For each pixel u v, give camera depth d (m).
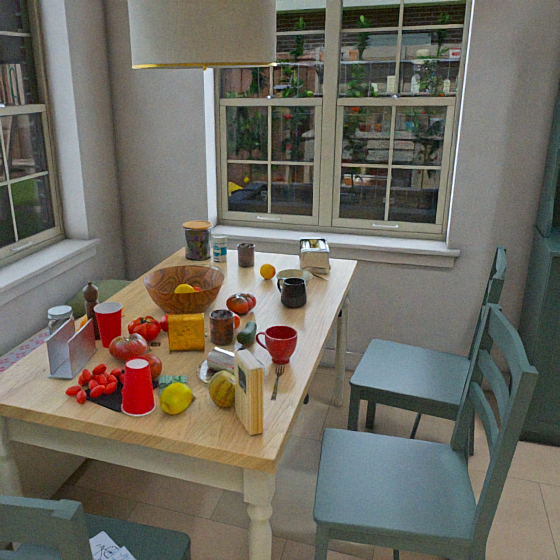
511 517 2.079
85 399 1.485
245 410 1.347
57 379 1.610
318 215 3.091
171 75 2.960
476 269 2.753
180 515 2.115
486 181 2.615
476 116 2.545
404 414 2.719
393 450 1.754
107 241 3.207
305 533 2.022
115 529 1.465
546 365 2.350
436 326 2.907
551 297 2.261
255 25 1.598
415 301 2.903
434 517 1.487
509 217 2.630
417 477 1.635
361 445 1.780
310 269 2.424
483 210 2.658
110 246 3.243
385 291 2.939
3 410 1.500
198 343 1.750
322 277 2.388
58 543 0.882
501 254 2.046
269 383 1.570
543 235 2.401
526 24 2.374
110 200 3.198
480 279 2.761
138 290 2.278
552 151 2.379
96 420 1.413
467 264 2.759
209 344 1.805
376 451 1.751
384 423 2.652
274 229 3.174
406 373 2.204
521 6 2.361
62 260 2.750
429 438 2.537
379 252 2.872
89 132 2.940
